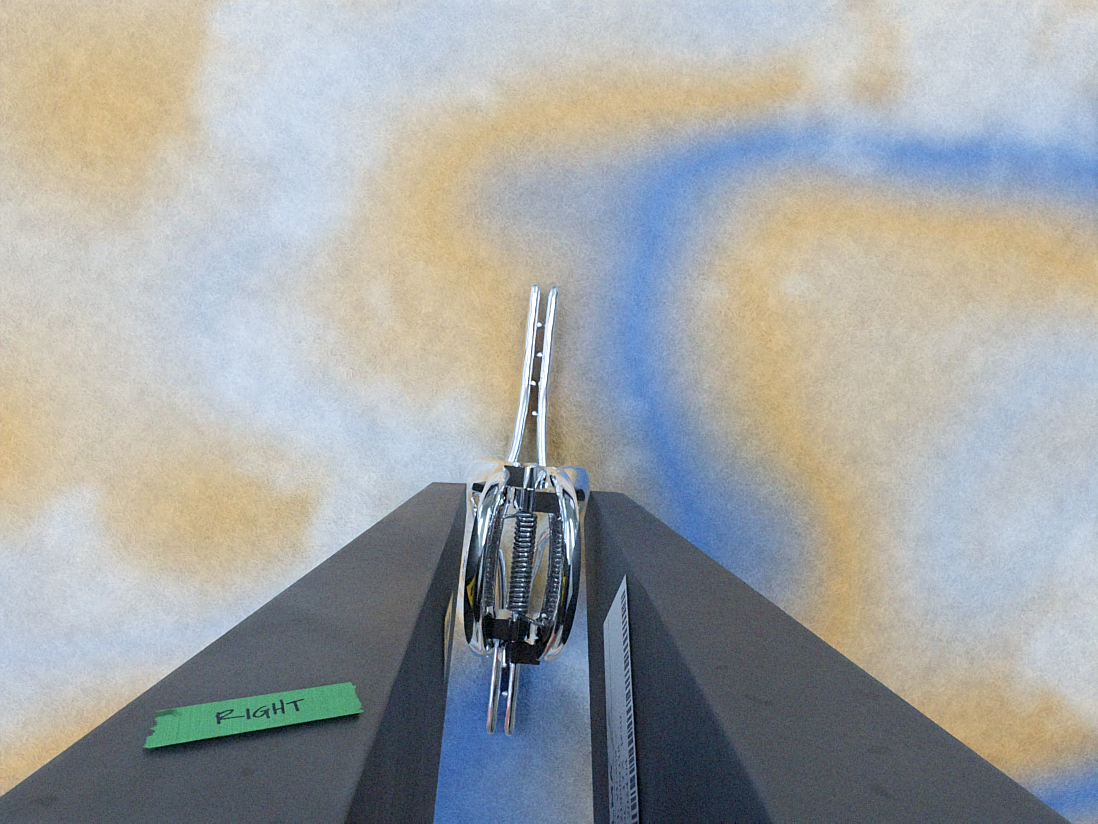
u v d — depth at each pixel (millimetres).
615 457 166
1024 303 167
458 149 160
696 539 168
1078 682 173
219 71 158
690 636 63
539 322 159
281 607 64
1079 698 173
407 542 87
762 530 168
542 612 115
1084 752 174
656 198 162
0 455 161
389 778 51
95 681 165
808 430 167
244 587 165
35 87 156
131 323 160
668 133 162
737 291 164
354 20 158
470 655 168
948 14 162
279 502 164
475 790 170
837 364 166
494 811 170
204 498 163
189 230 160
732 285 164
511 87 160
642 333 164
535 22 159
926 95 163
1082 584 172
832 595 170
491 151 161
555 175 161
